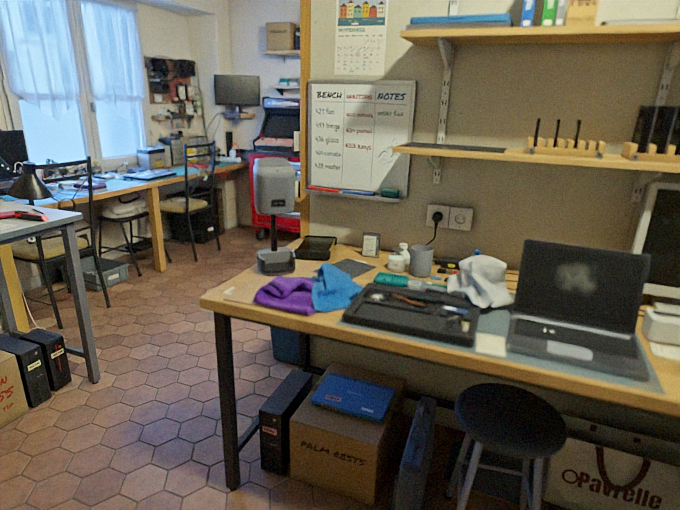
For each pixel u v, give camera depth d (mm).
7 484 1669
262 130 4326
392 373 2050
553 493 1625
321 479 1673
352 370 1945
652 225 1341
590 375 1043
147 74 4009
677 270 1351
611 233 1547
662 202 1314
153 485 1683
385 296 1370
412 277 1598
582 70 1437
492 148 1511
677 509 1475
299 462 1688
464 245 1749
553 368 1066
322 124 1803
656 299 1434
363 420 1643
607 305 1221
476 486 1703
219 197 4586
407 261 1716
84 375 2324
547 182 1573
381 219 1844
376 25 1625
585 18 1237
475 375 1899
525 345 1128
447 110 1618
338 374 1876
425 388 2009
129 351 2553
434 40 1434
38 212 1985
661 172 1258
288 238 4687
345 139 1786
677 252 1337
